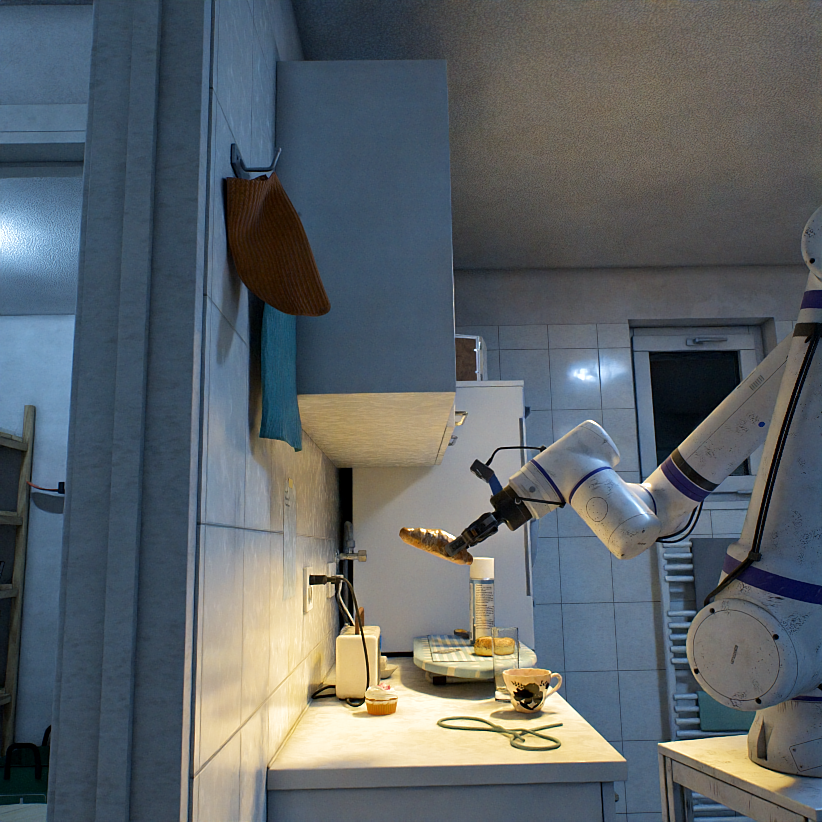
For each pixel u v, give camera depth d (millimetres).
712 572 2880
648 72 1878
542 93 1956
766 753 1258
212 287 883
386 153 1342
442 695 1708
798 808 1068
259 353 1161
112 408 804
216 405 892
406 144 1345
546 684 1509
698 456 1378
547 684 1512
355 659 1668
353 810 1159
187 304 825
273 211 1000
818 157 2312
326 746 1286
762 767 1236
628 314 3171
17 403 3606
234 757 950
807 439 1101
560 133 2149
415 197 1328
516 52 1792
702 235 2883
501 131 2132
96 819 725
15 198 2472
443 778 1159
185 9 884
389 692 1532
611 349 3141
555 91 1949
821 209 1106
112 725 740
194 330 820
